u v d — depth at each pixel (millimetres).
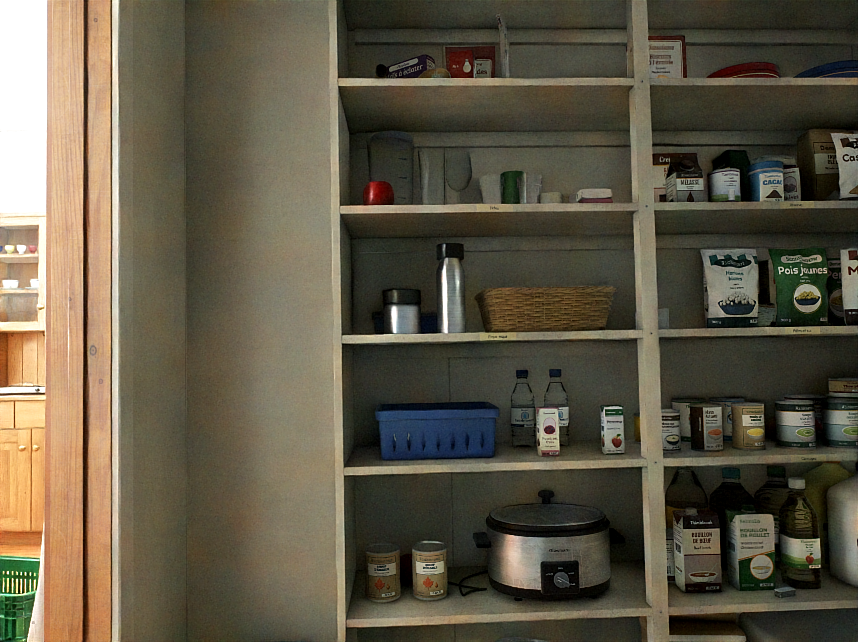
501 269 1802
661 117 1713
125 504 1315
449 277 1514
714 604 1462
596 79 1498
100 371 1294
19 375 4052
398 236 1755
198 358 1755
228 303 1765
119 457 1294
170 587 1601
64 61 1317
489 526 1556
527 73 1830
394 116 1666
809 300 1583
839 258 1752
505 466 1450
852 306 1593
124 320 1327
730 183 1571
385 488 1762
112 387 1297
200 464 1743
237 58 1795
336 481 1431
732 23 1809
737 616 1790
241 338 1763
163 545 1560
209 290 1764
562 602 1492
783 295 1588
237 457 1748
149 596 1469
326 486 1756
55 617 1270
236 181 1780
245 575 1736
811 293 1579
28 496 3613
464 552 1765
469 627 1757
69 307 1286
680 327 1818
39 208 4133
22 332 4029
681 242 1808
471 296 1795
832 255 1846
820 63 1869
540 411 1527
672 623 1617
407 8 1695
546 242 1791
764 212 1539
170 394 1626
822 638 1542
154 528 1506
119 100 1325
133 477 1394
